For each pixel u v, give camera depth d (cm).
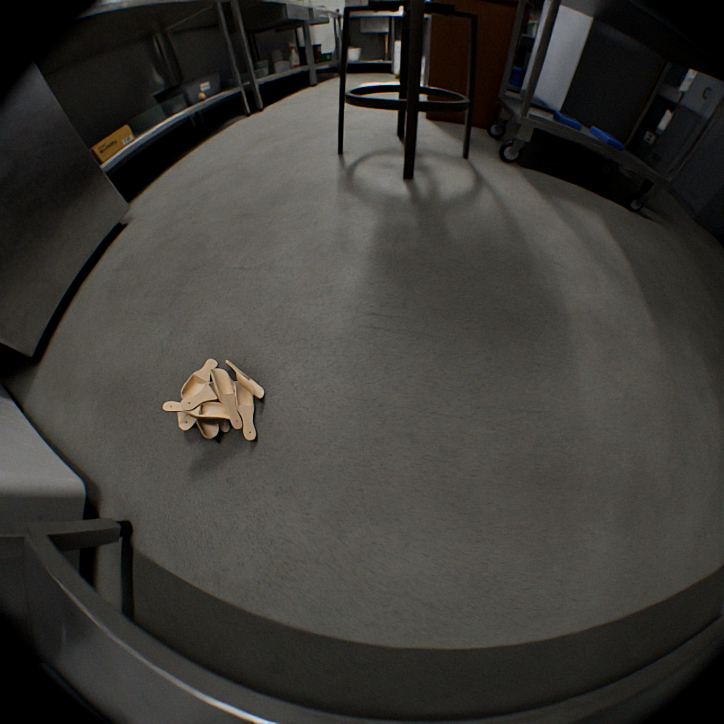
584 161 84.0
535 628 20.1
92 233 48.6
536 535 26.7
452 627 21.8
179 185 70.6
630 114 47.7
